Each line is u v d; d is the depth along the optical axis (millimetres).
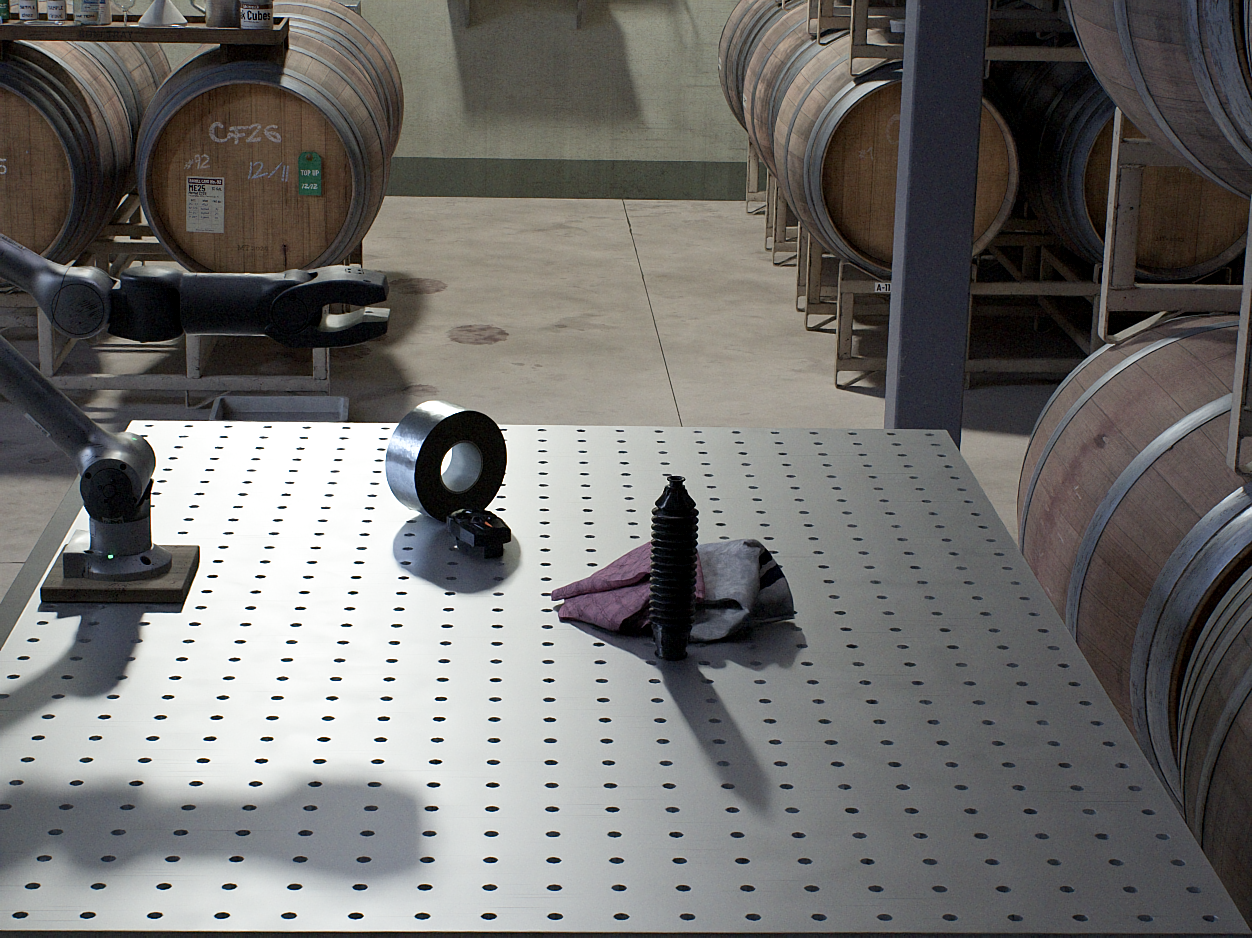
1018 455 6606
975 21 5292
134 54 7710
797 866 2061
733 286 8564
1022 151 7480
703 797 2191
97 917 1944
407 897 1990
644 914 1971
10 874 2014
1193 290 3914
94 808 2140
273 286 2598
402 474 2895
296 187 6672
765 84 8096
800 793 2204
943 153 5369
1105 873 2061
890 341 5599
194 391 7050
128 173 7141
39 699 2376
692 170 10103
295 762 2245
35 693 2390
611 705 2394
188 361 6825
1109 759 2294
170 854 2056
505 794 2187
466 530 2809
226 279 2609
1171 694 3215
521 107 9998
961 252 5432
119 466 2622
